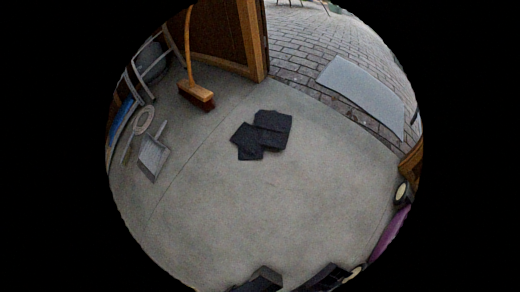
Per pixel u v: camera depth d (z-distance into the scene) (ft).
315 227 1.891
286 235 1.885
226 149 2.459
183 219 2.032
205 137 2.577
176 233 1.927
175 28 2.815
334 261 1.603
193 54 3.525
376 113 2.536
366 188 2.019
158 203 2.140
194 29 2.645
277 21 4.522
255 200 2.118
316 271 1.570
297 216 1.983
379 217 1.771
